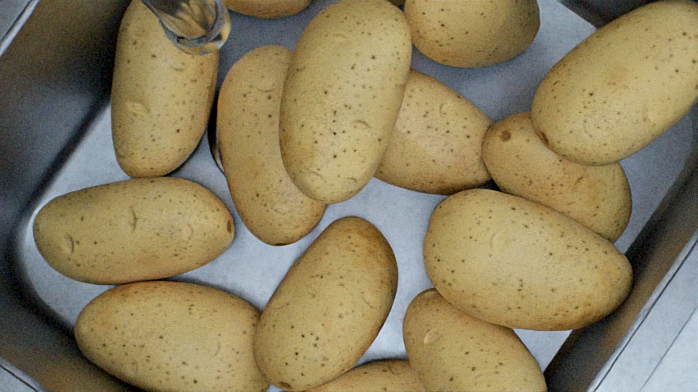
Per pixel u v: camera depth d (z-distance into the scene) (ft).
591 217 2.394
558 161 2.313
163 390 2.448
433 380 2.320
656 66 2.175
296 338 2.345
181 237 2.409
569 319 2.318
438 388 2.313
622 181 2.414
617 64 2.183
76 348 2.528
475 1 2.330
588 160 2.201
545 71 2.636
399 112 2.445
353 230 2.471
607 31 2.236
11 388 2.114
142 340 2.424
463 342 2.312
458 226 2.285
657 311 2.119
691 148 2.624
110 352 2.442
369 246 2.452
